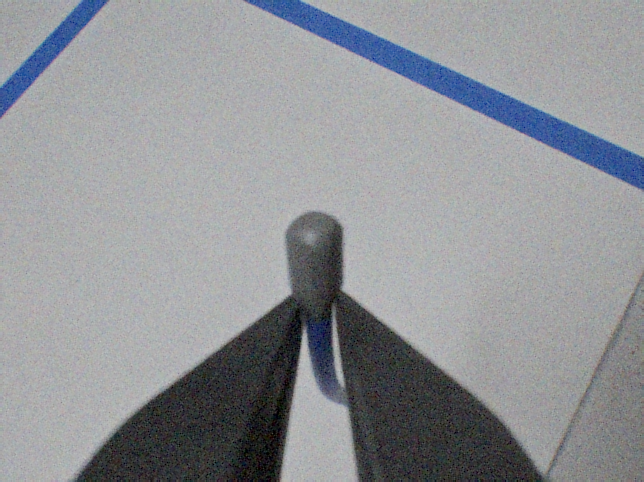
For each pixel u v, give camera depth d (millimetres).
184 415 74
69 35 475
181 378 84
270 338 98
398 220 375
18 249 401
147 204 403
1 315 383
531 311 342
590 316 336
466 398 76
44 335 374
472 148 389
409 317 349
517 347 334
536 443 314
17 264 397
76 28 477
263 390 81
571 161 376
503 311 344
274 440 99
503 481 59
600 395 310
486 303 347
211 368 87
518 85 404
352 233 375
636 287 336
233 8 465
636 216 356
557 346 332
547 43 414
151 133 426
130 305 374
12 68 469
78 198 412
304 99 421
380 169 391
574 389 322
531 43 416
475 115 398
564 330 335
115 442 68
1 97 458
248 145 412
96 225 401
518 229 362
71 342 369
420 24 435
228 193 398
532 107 395
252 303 365
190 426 72
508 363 332
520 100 399
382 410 74
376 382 82
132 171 415
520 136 388
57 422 350
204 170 408
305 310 115
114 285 381
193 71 444
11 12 494
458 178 381
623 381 311
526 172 377
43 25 483
